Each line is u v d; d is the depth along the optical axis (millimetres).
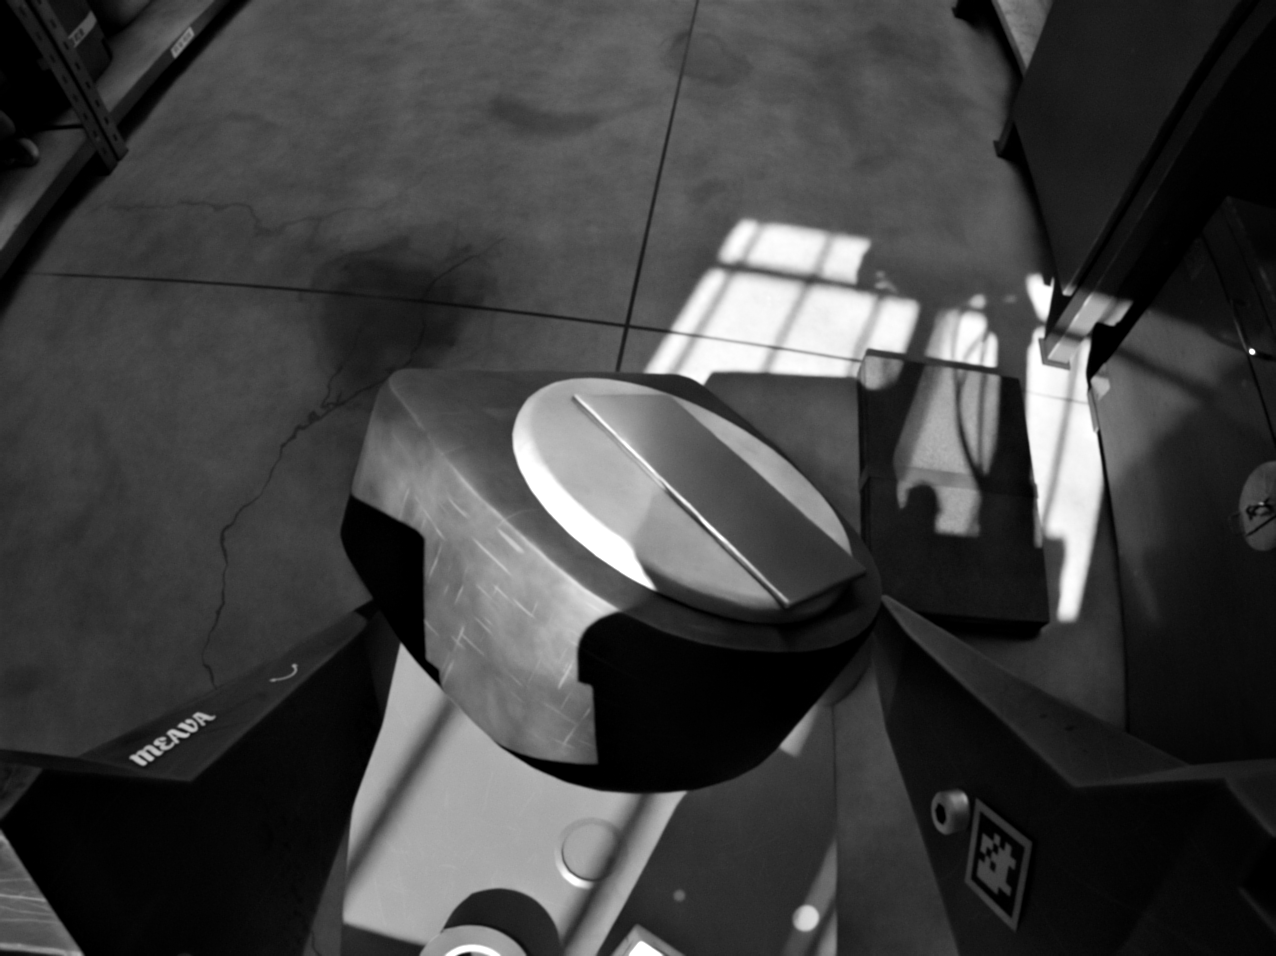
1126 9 878
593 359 1184
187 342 1202
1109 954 58
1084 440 1127
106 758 70
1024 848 75
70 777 52
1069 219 1095
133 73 1465
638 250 1298
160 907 61
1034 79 1237
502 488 94
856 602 107
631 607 86
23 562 996
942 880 94
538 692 92
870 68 1617
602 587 87
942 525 999
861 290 1264
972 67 1658
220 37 1728
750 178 1397
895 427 1073
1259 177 795
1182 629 800
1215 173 812
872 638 118
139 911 58
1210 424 799
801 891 376
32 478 1069
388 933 361
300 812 90
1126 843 58
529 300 1241
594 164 1410
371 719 112
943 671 97
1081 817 66
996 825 81
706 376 1171
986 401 1099
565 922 368
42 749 859
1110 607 989
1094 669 944
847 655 101
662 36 1653
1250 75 678
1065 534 1046
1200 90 737
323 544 1028
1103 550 1033
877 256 1305
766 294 1254
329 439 1110
